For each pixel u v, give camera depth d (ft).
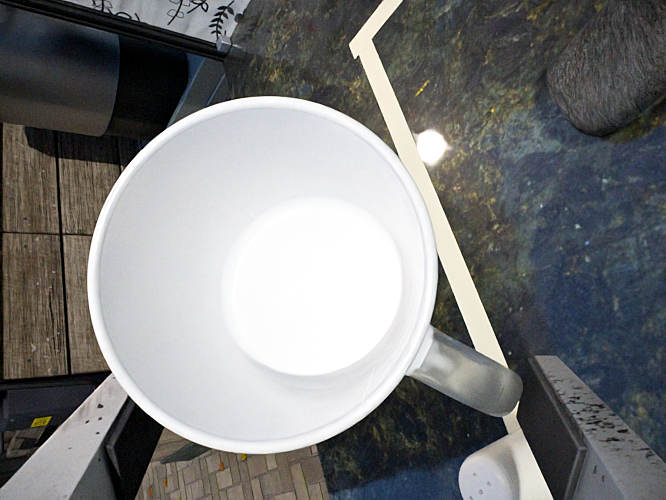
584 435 0.353
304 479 7.196
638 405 1.056
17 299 3.445
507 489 1.011
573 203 1.187
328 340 0.628
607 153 1.128
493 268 1.356
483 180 1.392
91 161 4.313
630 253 1.082
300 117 0.388
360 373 0.610
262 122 0.407
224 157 0.457
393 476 1.622
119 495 0.365
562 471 0.372
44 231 3.788
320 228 0.652
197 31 2.627
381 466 1.668
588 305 1.150
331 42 1.979
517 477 1.028
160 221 0.452
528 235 1.278
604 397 1.113
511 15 1.338
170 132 0.381
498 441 1.138
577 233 1.177
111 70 3.333
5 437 4.136
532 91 1.282
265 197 0.604
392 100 1.691
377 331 0.623
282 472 7.668
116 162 4.450
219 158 0.454
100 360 3.546
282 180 0.566
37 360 3.326
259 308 0.644
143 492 12.849
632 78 0.998
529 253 1.274
